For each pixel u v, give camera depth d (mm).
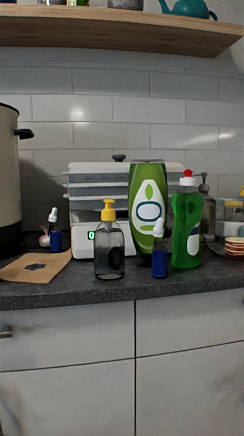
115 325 572
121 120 1090
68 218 1107
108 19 828
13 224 750
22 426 568
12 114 726
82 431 597
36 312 537
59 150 1063
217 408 660
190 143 1157
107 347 576
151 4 1051
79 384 577
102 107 1070
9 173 719
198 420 654
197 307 602
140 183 623
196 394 640
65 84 1032
